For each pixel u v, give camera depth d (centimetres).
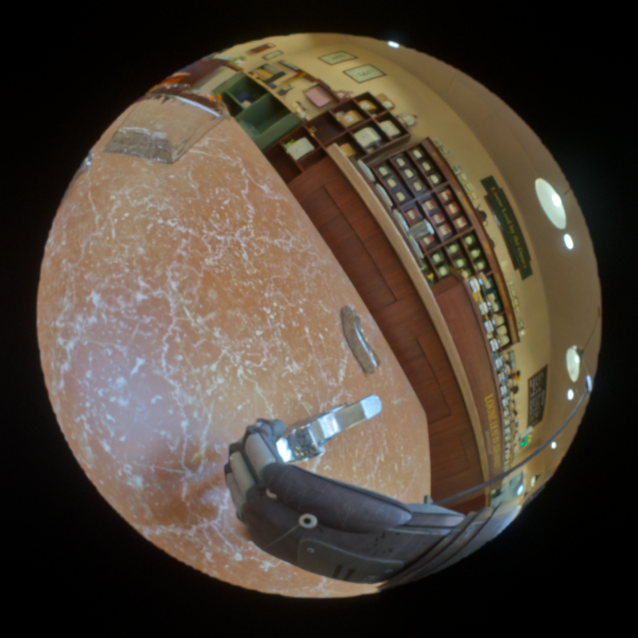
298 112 202.9
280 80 217.1
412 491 40.9
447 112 191.4
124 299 14.3
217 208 30.7
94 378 9.6
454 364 79.8
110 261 13.7
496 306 262.5
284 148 238.7
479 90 68.6
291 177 282.3
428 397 91.1
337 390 35.9
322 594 6.9
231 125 53.3
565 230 114.6
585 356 113.3
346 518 5.6
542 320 260.3
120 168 15.4
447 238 259.2
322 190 71.8
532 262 238.4
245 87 204.4
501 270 240.0
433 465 107.1
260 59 164.5
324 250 64.6
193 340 19.1
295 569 11.5
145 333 15.1
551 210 72.4
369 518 5.5
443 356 82.5
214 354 20.4
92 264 11.8
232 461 10.3
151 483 9.4
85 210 10.8
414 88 185.2
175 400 15.0
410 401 69.7
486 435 89.7
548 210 75.0
